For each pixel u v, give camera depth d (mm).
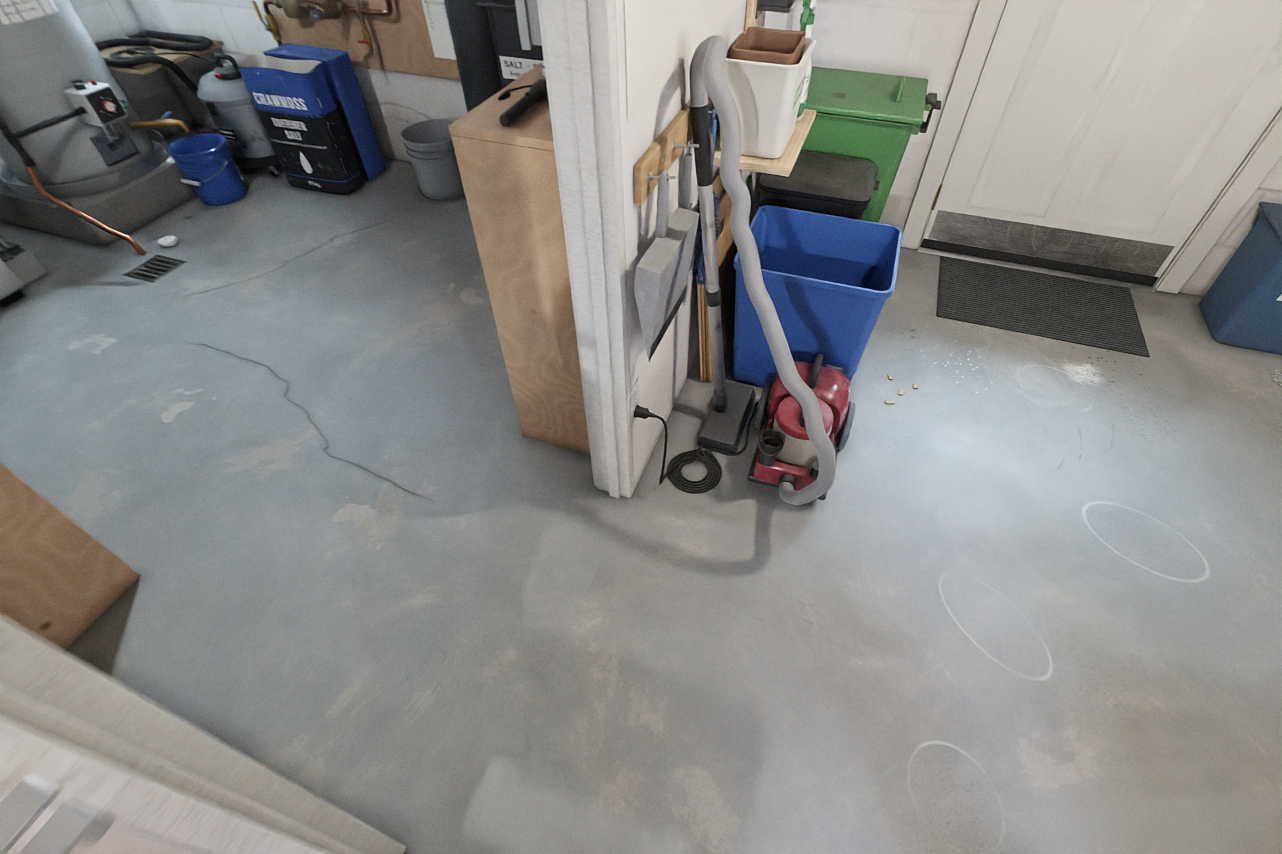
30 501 1235
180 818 481
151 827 457
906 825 1138
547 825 1139
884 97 1946
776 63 1282
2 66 2182
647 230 1221
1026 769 1200
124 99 2560
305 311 2219
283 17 2720
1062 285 2307
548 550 1539
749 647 1368
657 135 1138
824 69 2127
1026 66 1968
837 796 1170
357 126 2762
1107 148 2049
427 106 2809
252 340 2107
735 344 1849
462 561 1518
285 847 614
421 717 1269
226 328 2153
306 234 2585
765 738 1240
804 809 1155
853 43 2084
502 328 1501
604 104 917
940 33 1985
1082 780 1187
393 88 2804
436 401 1902
